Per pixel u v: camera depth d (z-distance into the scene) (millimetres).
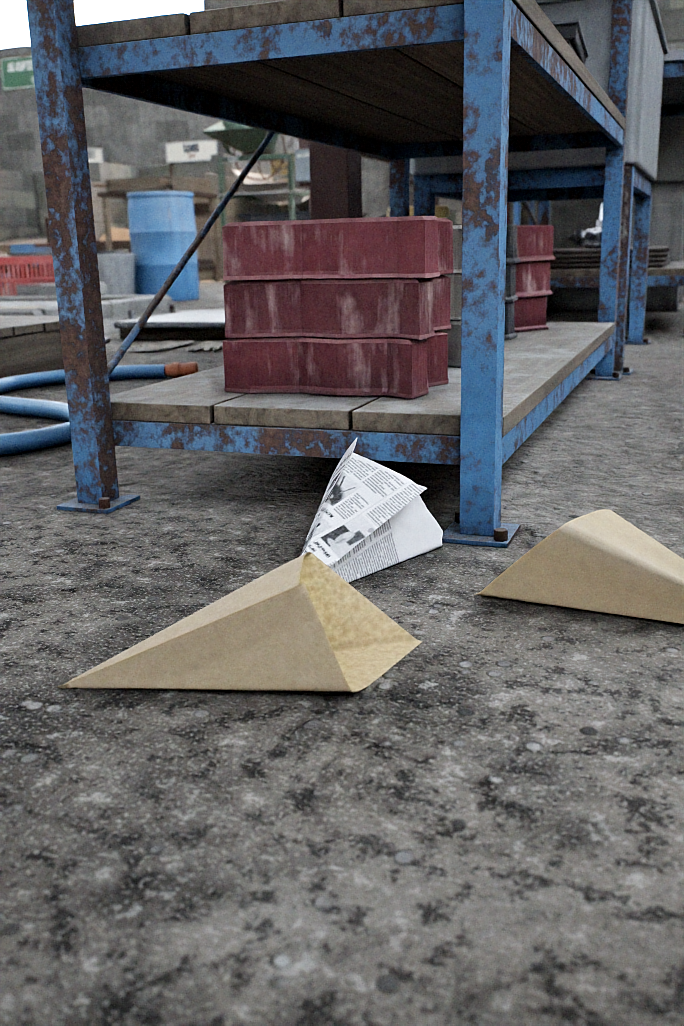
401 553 892
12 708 628
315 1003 377
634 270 2669
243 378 1146
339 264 1066
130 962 401
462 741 572
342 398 1094
